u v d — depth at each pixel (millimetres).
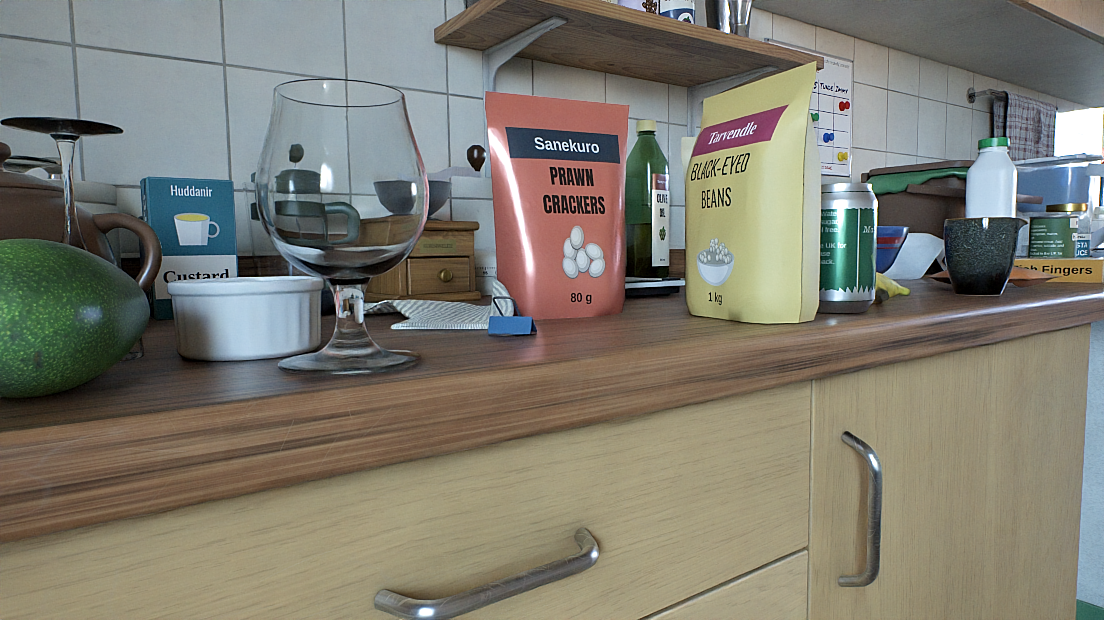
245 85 844
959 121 1898
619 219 645
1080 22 1537
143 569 284
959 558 722
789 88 543
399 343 463
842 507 586
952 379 688
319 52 892
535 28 915
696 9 1284
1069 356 867
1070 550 912
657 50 1039
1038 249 1281
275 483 293
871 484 559
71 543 269
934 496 681
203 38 814
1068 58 1794
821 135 1522
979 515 743
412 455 329
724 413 489
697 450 475
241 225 851
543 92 1097
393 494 346
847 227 600
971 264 788
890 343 575
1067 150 2352
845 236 601
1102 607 1263
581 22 906
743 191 544
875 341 562
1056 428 856
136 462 262
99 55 756
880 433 614
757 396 510
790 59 1108
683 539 473
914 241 1270
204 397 296
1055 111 2101
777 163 529
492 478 380
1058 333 841
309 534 323
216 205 673
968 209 1055
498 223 609
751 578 519
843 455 582
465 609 337
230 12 829
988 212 1035
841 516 586
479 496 376
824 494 569
